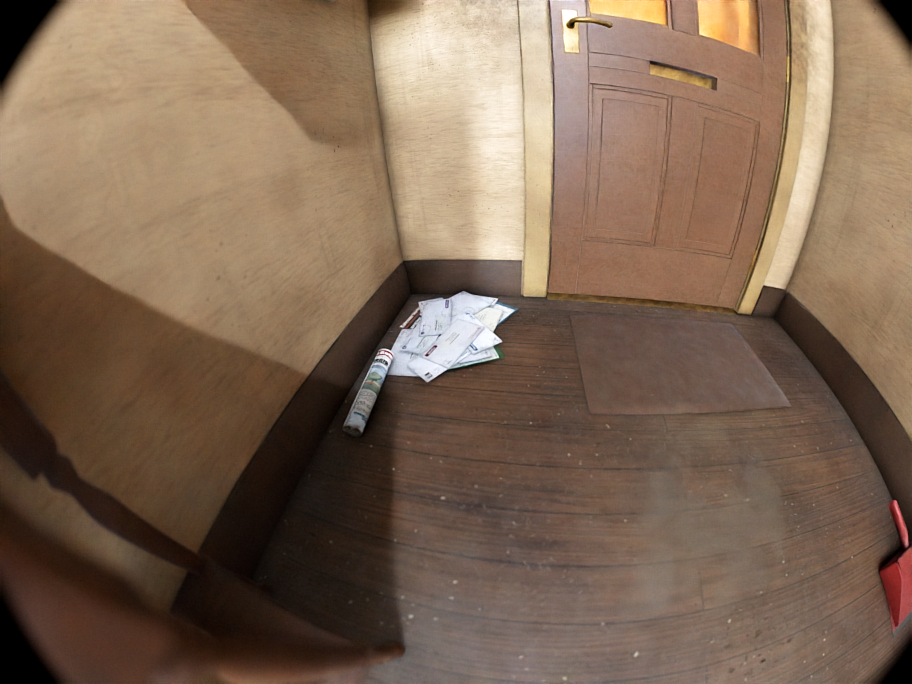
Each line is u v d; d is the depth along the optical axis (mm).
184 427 336
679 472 540
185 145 273
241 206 422
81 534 123
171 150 253
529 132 806
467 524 520
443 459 644
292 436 587
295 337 619
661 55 551
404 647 332
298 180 557
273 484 513
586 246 1031
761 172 663
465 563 458
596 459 605
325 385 715
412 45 676
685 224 890
